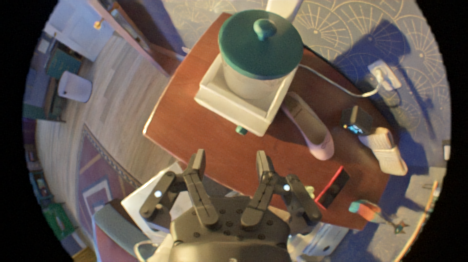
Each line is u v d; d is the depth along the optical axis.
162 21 0.786
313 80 0.470
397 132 0.480
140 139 1.410
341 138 0.456
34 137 1.257
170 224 0.086
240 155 0.446
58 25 0.436
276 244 0.076
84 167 1.340
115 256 0.678
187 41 0.971
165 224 0.088
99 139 1.393
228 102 0.395
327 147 0.418
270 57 0.230
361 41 0.297
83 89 1.250
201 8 0.547
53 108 1.021
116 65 1.475
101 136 1.396
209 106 0.394
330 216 0.430
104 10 0.377
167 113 0.452
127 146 1.399
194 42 0.943
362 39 0.287
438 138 0.178
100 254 0.653
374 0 0.146
